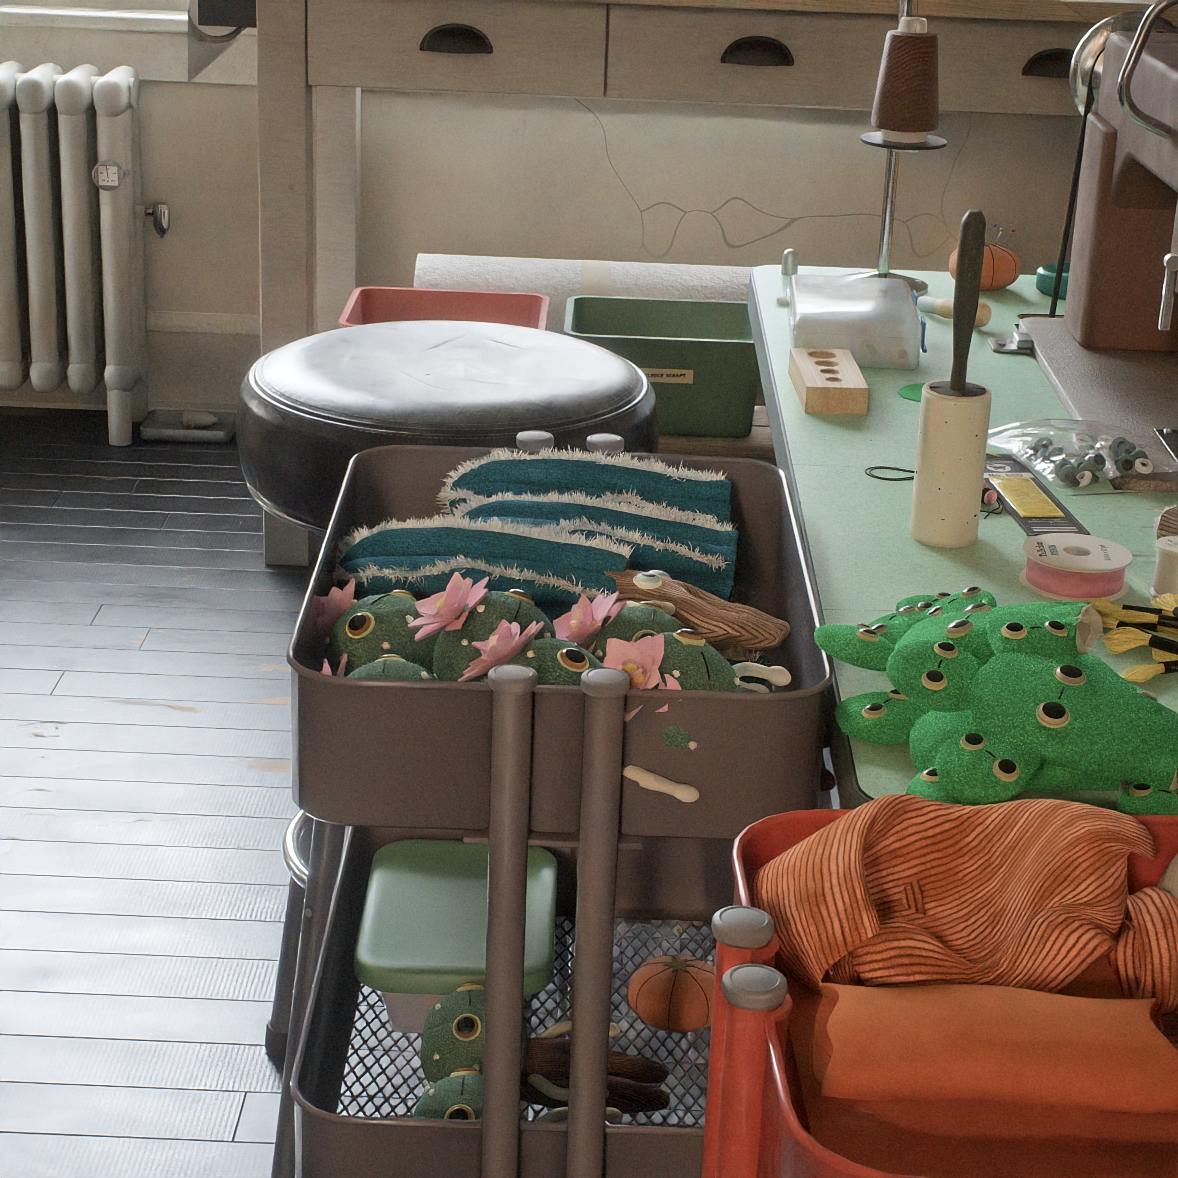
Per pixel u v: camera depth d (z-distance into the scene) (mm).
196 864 2654
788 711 1264
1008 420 1846
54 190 4005
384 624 1391
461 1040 1491
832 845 1050
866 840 1043
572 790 1279
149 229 4192
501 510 1559
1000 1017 961
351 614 1404
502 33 3272
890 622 1370
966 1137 957
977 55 3272
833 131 4109
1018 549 1561
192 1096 2219
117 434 4076
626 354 3535
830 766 2208
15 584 3448
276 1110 2202
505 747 1253
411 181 4153
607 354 1961
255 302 4237
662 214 4167
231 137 4131
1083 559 1482
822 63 3279
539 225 4178
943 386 1541
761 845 1118
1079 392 1901
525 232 4183
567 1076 1510
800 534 1502
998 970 1008
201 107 4112
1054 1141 957
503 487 1592
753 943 995
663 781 1271
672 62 3282
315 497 1807
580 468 1603
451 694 1259
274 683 3143
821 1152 861
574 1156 1348
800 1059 1006
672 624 1358
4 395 4285
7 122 3911
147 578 3492
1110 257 1998
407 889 1666
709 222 4170
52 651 3217
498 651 1289
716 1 3202
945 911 1074
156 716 3029
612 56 3281
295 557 3559
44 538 3636
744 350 3529
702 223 4171
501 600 1352
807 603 1417
